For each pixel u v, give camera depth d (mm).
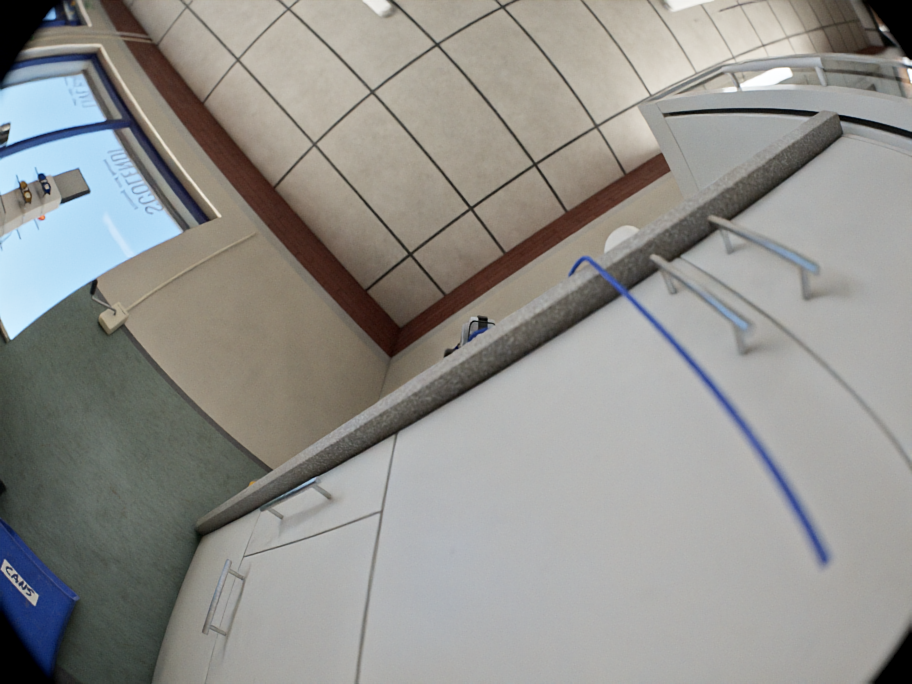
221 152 1923
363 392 2104
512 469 318
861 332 138
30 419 401
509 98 2091
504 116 2165
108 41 792
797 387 170
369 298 2847
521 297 1943
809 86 267
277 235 2137
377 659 220
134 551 566
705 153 795
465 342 841
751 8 1210
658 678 107
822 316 178
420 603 254
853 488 94
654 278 378
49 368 528
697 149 822
